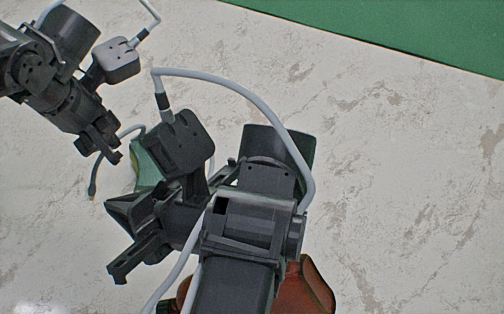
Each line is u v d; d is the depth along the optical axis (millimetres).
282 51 1789
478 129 1687
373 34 1803
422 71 1770
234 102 1705
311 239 1528
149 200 1022
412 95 1732
